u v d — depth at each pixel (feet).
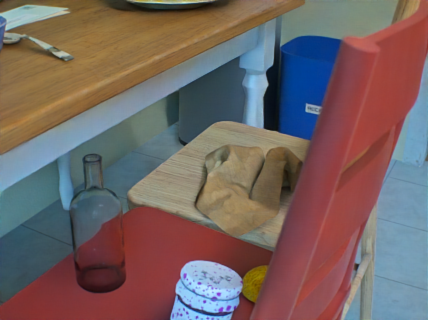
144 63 2.717
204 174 3.852
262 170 3.509
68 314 2.612
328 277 2.056
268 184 3.453
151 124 7.761
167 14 3.587
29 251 5.509
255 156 3.692
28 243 5.626
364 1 6.887
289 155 3.563
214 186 3.523
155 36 3.119
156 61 2.794
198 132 7.433
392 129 2.146
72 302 2.689
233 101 7.032
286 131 6.887
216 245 3.145
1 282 5.063
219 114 7.184
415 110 7.040
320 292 2.035
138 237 3.192
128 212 3.415
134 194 3.601
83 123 2.770
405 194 6.665
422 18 1.632
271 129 7.653
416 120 7.081
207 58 3.718
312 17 7.290
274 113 7.633
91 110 2.801
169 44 2.984
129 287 2.808
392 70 1.509
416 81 1.745
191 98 7.291
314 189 1.407
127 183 6.756
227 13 3.647
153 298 2.742
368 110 1.440
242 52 4.161
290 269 1.531
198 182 3.755
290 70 6.537
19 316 2.576
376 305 4.925
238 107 7.052
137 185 3.701
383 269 5.389
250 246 3.143
